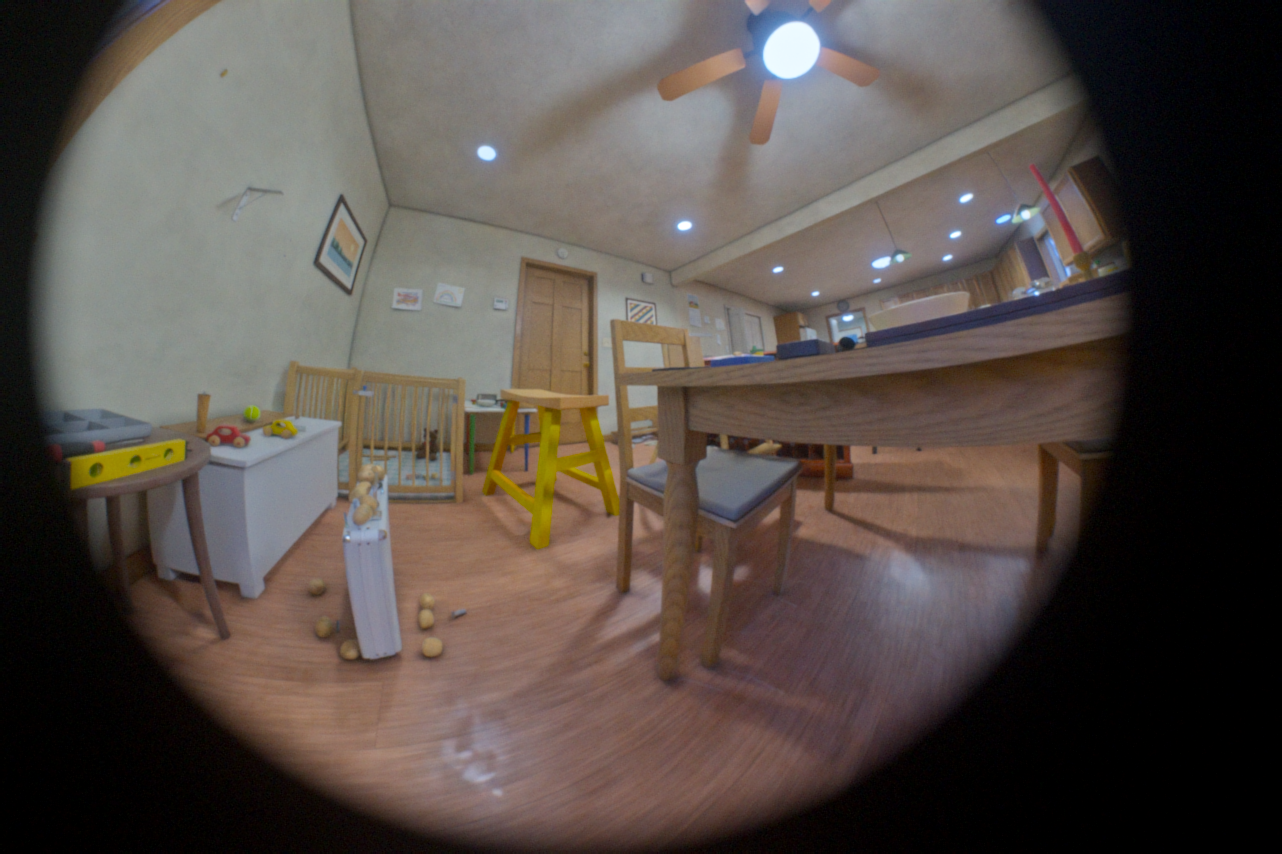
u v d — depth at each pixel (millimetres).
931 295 3068
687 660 318
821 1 485
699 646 351
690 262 3629
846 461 1067
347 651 225
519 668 313
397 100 1234
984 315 91
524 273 2816
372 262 2095
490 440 2235
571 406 1098
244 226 586
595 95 1349
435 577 580
